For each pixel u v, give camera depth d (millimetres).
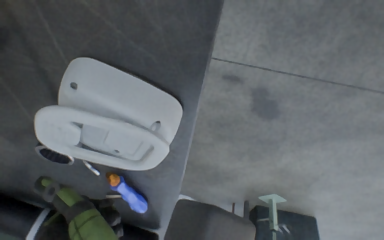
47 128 135
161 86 151
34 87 175
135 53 134
